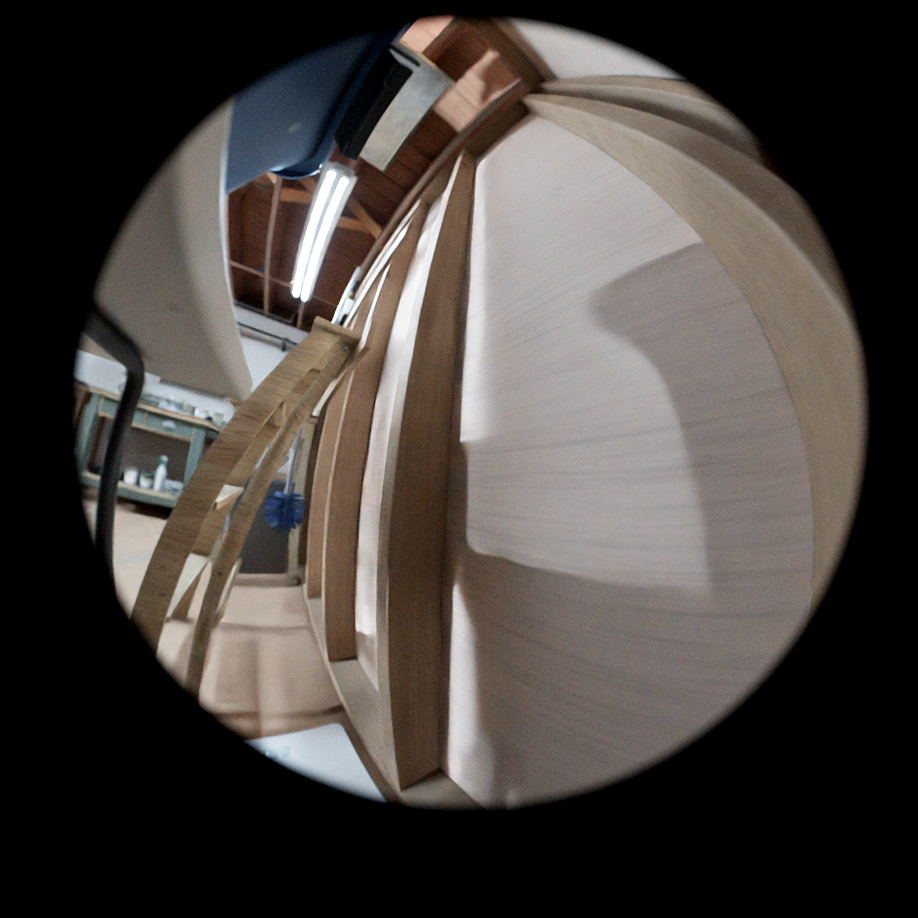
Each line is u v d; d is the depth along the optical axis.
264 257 1.434
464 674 0.193
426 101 0.450
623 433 0.166
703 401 0.124
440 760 0.143
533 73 0.367
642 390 0.161
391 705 0.155
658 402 0.150
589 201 0.239
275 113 0.065
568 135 0.310
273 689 0.222
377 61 0.065
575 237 0.247
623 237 0.194
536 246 0.301
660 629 0.097
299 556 0.930
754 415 0.094
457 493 0.293
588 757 0.066
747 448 0.094
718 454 0.109
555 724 0.104
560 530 0.182
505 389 0.277
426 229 0.899
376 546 0.436
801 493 0.058
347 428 0.585
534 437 0.230
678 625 0.090
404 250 0.867
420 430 0.296
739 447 0.099
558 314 0.244
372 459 0.561
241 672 0.220
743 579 0.071
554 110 0.271
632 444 0.158
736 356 0.107
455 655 0.213
